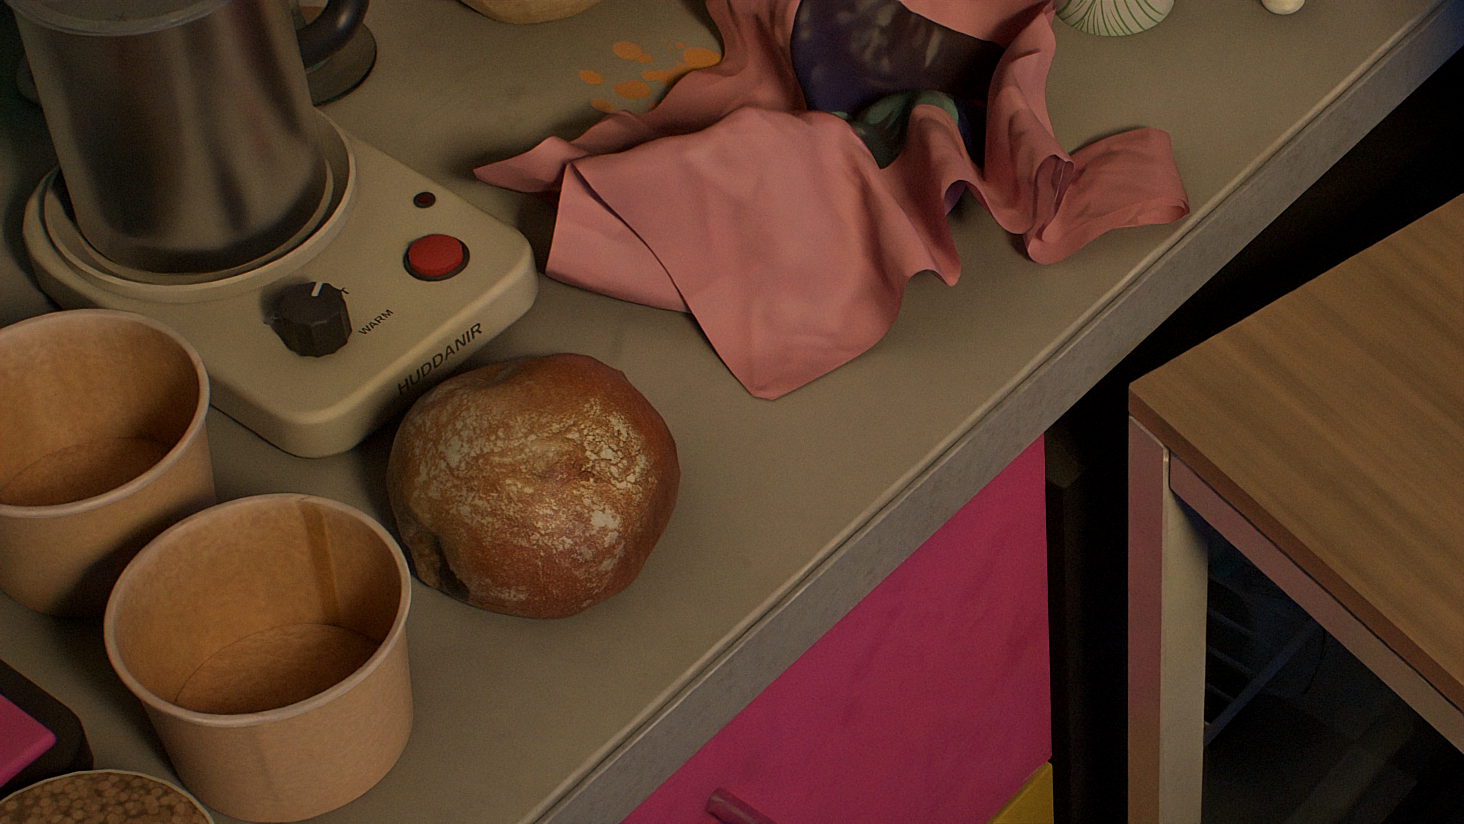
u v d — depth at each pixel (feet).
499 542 3.665
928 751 4.438
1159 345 4.652
